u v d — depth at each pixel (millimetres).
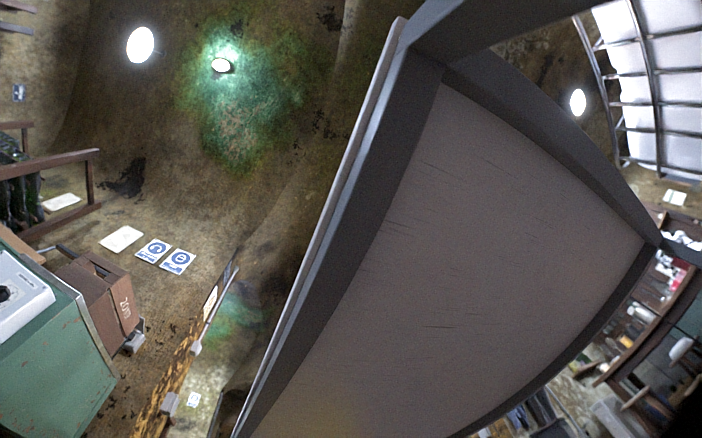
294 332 271
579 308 390
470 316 342
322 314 260
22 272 249
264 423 500
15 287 214
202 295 1119
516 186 266
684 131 290
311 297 251
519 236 292
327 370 376
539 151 252
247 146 1973
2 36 743
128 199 1625
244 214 1916
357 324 330
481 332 363
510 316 355
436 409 500
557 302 362
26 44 988
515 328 374
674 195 1228
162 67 1800
